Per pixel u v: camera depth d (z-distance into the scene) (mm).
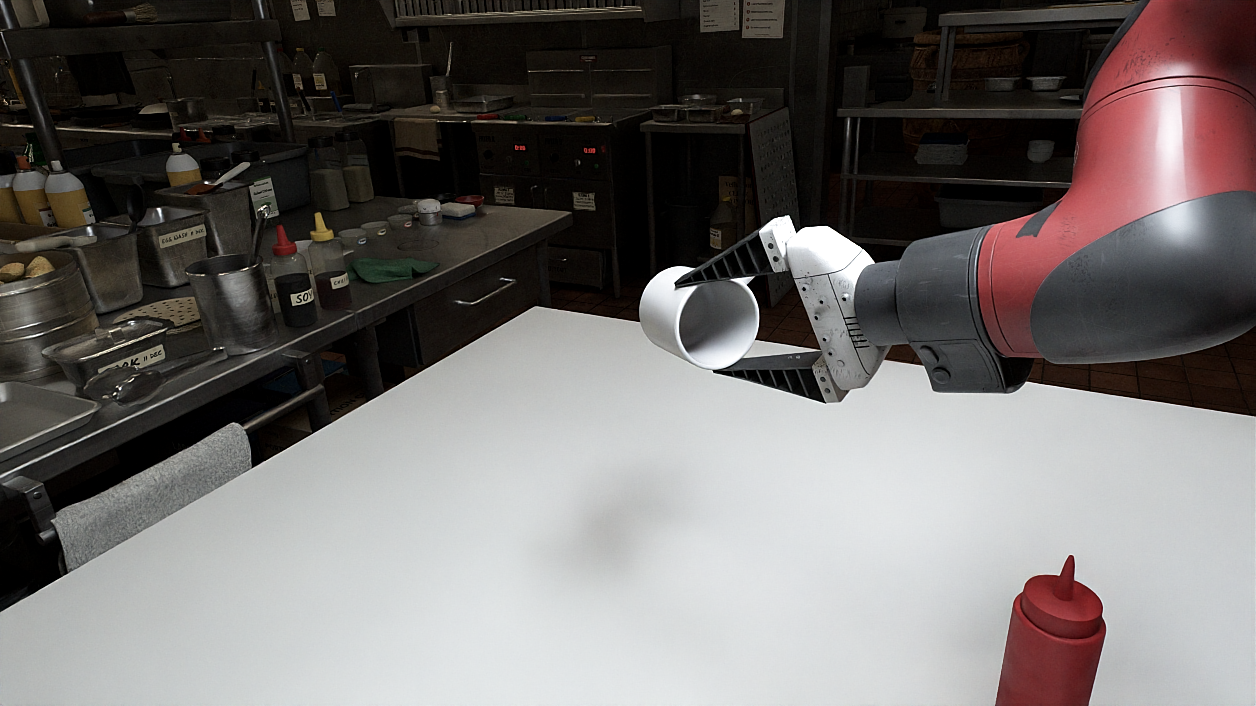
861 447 1066
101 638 810
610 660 745
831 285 555
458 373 1345
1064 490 957
